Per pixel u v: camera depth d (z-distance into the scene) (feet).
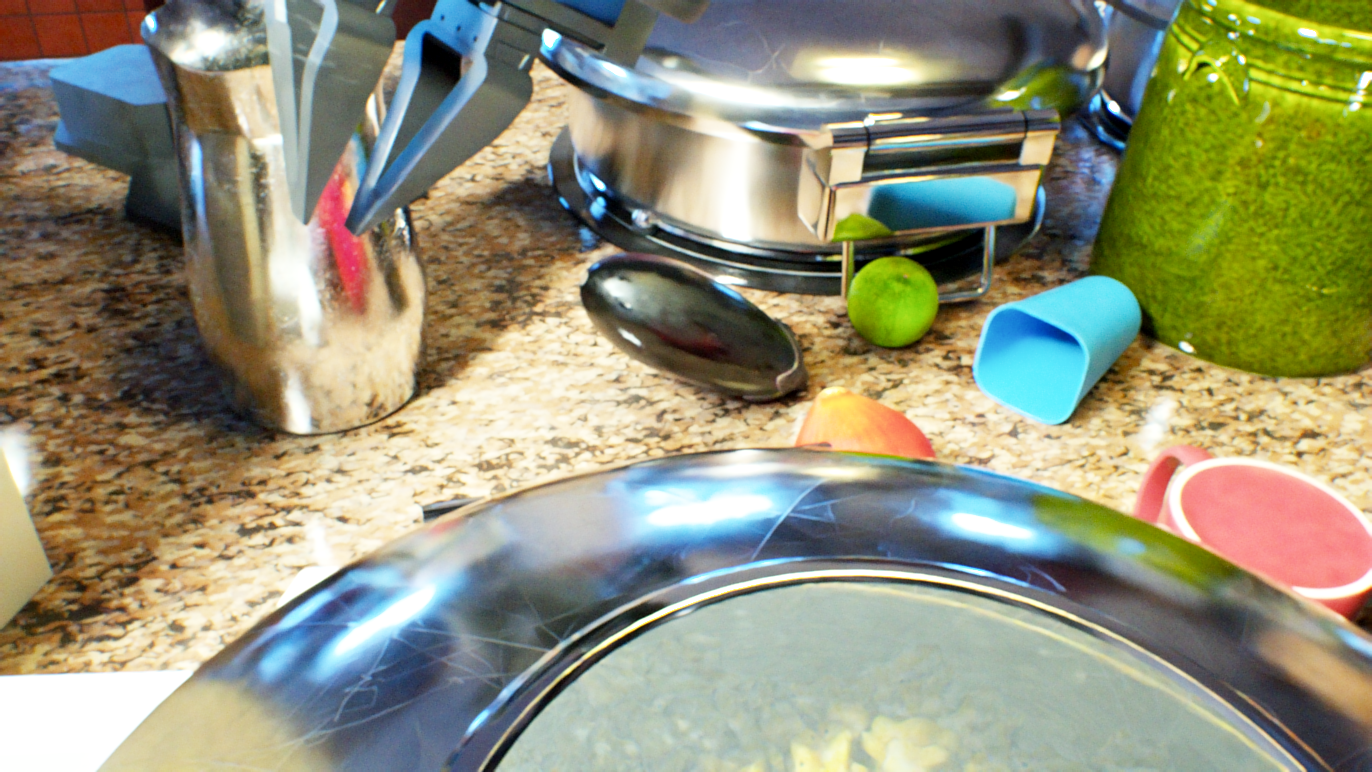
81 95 2.779
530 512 1.078
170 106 1.737
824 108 2.194
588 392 2.173
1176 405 2.237
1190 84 2.192
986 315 2.468
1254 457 2.117
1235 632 0.943
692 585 0.916
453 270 2.504
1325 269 2.171
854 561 0.947
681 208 2.520
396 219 1.916
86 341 2.222
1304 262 2.171
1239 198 2.168
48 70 3.272
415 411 2.099
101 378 2.130
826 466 1.147
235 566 1.767
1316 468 2.100
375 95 1.804
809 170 2.283
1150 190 2.327
